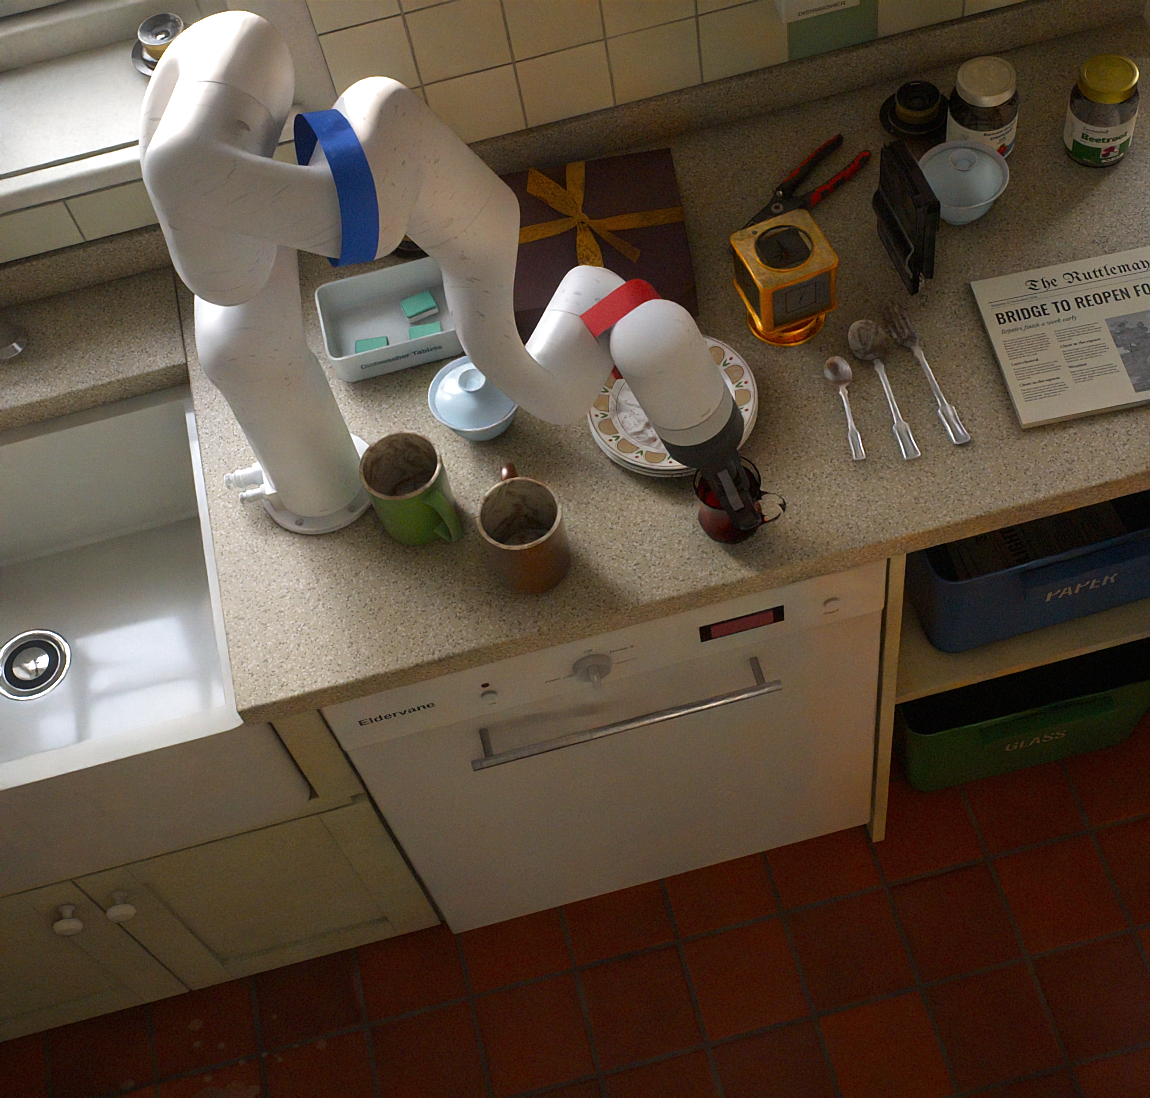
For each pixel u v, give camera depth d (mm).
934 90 1944
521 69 1882
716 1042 2349
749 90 1976
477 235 1359
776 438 1774
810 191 1924
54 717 1987
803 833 2344
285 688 1686
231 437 1855
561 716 1880
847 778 2218
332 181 1251
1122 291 1810
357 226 1263
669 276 1827
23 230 1908
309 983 2458
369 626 1712
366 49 1810
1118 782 2477
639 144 2007
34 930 2070
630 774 2050
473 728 1855
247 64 1293
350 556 1758
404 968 2454
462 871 2177
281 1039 2420
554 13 1828
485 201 1353
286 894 2156
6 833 1790
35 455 1960
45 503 2035
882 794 2323
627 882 2343
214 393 1889
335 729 1771
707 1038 2354
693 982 2396
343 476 1746
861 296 1857
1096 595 2068
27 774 1713
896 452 1748
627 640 1758
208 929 2191
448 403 1762
